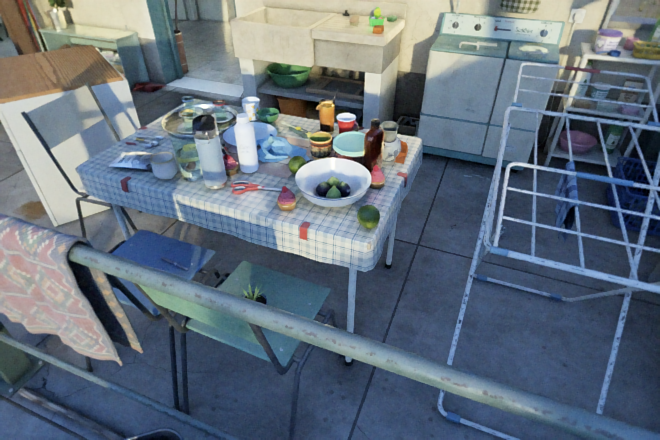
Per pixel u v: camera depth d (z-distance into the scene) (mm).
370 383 1720
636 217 2435
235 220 1433
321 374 1751
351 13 3261
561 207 1268
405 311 2014
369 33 2823
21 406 1644
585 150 2930
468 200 2742
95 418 1603
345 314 2001
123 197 1597
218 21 6539
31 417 1603
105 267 889
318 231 1323
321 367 1777
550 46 2718
